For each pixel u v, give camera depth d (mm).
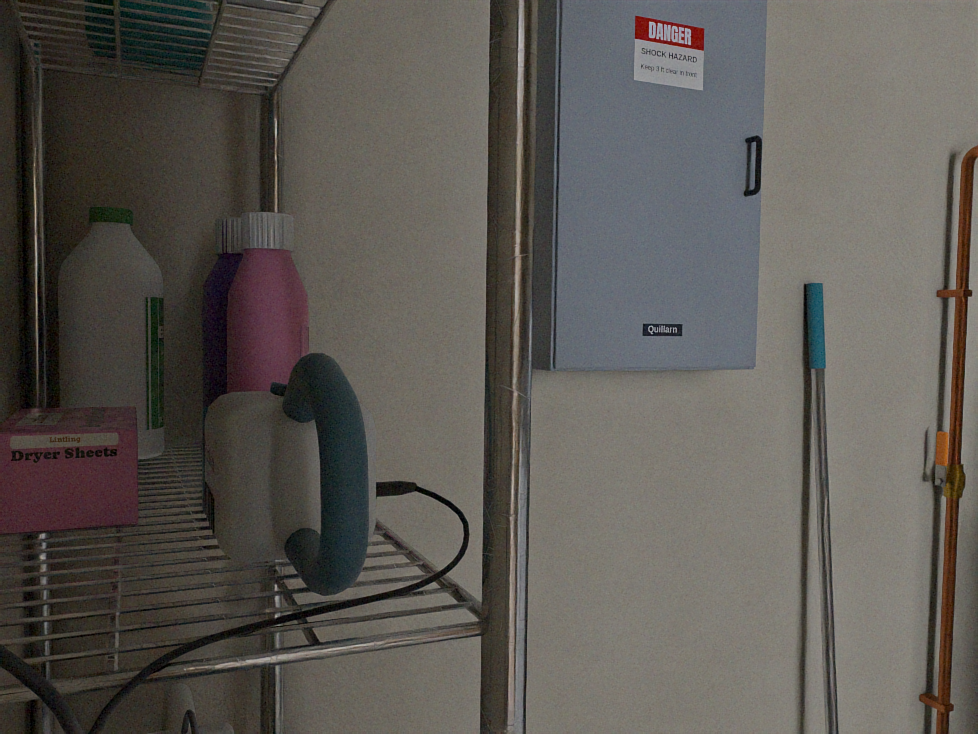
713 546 1433
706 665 1441
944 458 1569
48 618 417
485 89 1222
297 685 1160
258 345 780
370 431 527
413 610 435
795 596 1513
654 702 1402
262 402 512
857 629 1579
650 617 1389
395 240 1181
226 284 901
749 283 1287
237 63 1084
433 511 1226
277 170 1068
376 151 1163
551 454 1298
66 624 1041
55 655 369
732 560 1451
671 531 1397
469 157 1218
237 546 497
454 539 1242
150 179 1050
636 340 1212
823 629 1445
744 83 1263
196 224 1075
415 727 1234
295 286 805
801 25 1446
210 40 861
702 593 1429
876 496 1579
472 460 1246
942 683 1610
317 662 1170
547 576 1308
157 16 829
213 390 910
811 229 1480
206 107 1072
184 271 1072
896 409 1587
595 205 1173
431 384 1214
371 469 529
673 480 1392
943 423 1640
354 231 1157
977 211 1645
